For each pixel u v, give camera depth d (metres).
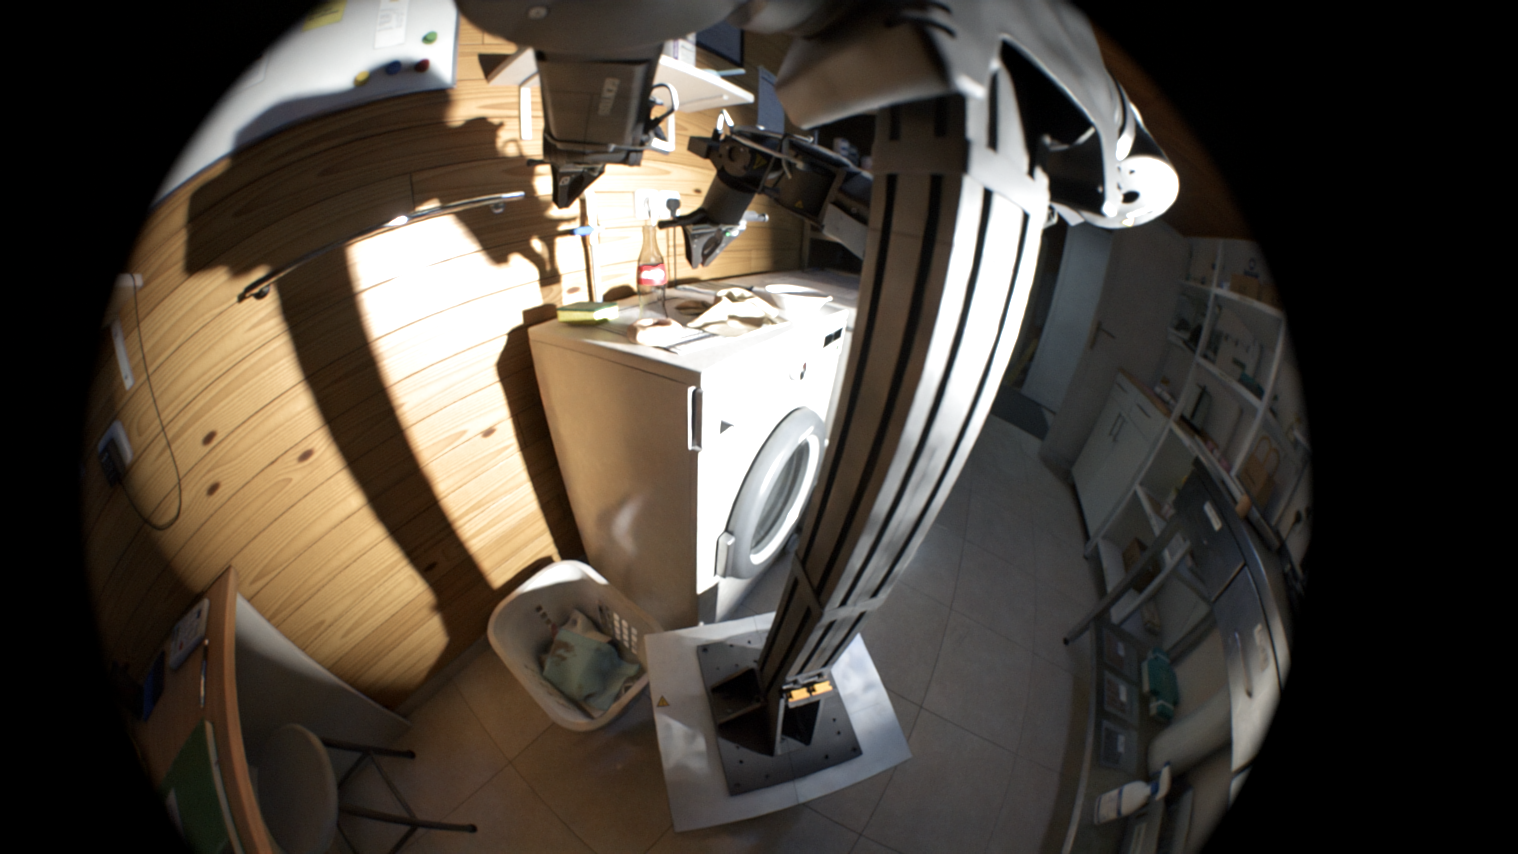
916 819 0.588
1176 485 0.671
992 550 1.270
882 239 0.131
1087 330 1.854
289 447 0.370
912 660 0.955
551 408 0.745
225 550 0.273
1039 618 0.987
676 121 0.658
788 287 0.767
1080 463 1.493
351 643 0.574
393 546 0.628
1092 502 1.239
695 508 0.597
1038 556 1.221
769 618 0.595
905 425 0.148
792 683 0.364
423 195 0.377
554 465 0.951
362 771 0.580
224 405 0.228
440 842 0.505
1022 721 0.716
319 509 0.456
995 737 0.706
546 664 0.917
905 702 0.855
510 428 0.787
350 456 0.488
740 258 1.172
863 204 0.240
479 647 0.948
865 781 0.700
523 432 0.822
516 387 0.753
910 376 0.138
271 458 0.342
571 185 0.406
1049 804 0.469
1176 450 0.633
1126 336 1.028
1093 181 0.054
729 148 0.283
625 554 0.898
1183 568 0.462
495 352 0.670
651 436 0.569
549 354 0.637
